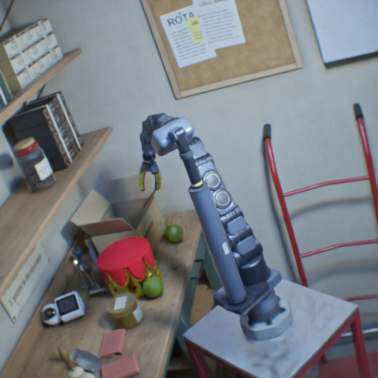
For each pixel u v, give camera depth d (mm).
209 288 2500
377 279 2447
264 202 2350
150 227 2161
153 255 1956
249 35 2005
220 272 1498
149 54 2120
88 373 1628
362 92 2051
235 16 1977
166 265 2054
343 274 2463
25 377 1713
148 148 1857
